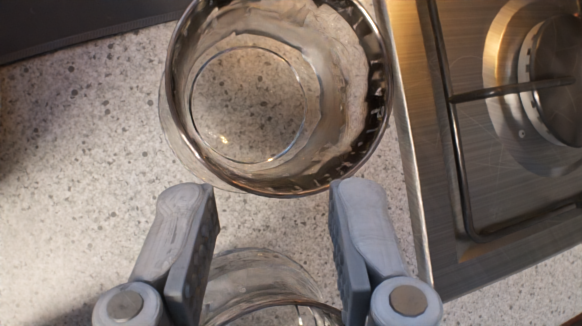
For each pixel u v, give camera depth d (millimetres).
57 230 198
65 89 198
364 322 79
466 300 270
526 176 280
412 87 246
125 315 68
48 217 196
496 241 271
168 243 83
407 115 245
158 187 212
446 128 259
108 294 72
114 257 206
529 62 253
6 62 186
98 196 203
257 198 227
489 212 270
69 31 195
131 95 208
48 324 196
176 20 213
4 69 189
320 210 238
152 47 210
